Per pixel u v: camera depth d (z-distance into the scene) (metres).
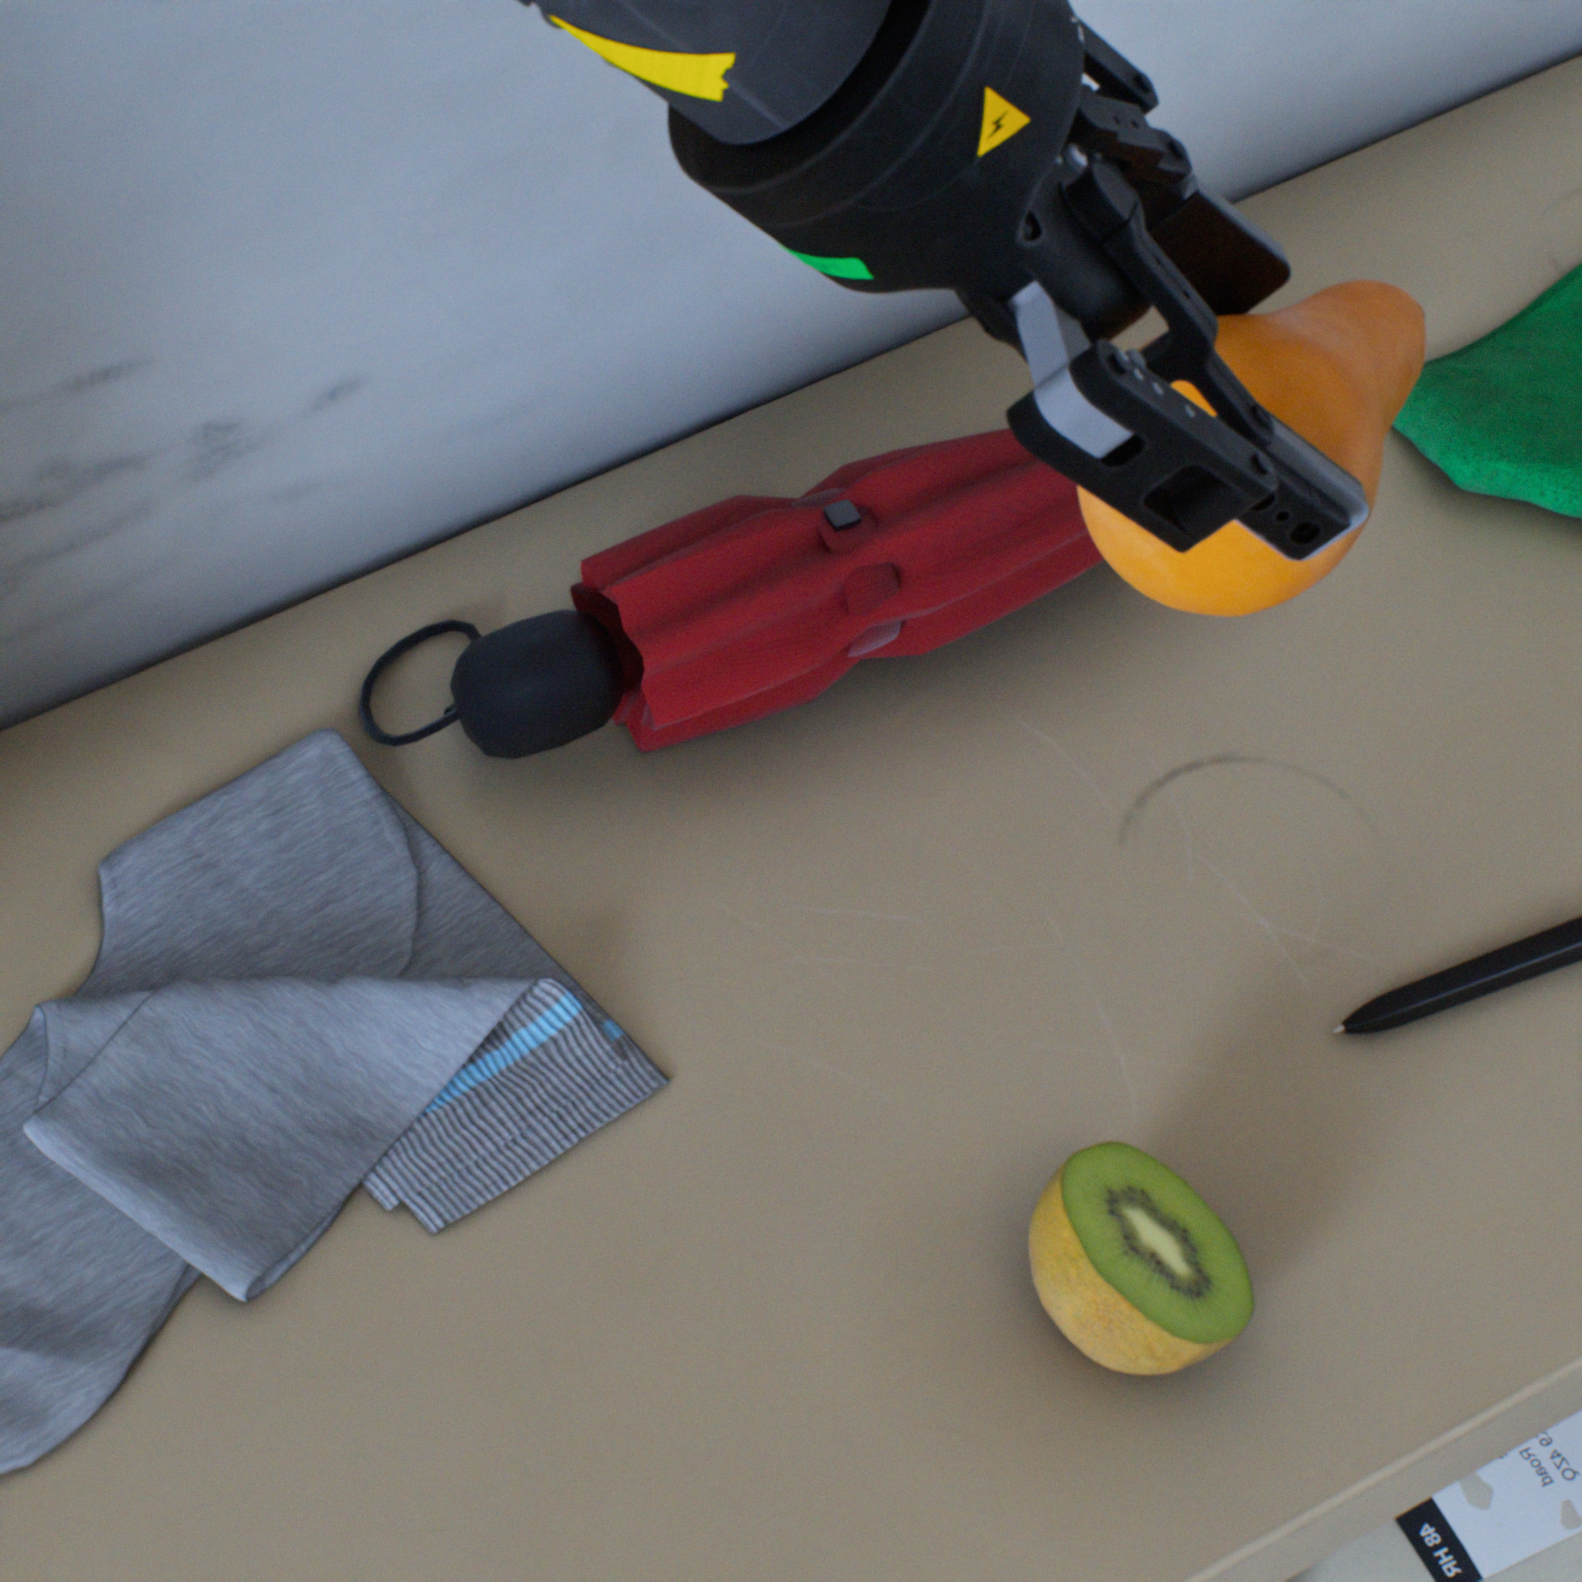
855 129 0.741
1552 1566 1.542
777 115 0.749
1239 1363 0.966
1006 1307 0.977
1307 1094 1.019
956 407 1.188
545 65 1.052
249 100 1.004
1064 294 0.773
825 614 1.082
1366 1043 1.029
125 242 1.015
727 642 1.071
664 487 1.168
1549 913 1.057
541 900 1.065
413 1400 0.962
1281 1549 0.941
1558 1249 0.986
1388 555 1.145
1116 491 0.780
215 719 1.110
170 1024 1.020
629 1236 0.993
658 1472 0.948
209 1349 0.972
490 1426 0.957
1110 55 0.862
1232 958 1.048
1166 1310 0.934
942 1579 0.928
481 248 1.087
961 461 1.101
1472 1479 1.563
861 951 1.052
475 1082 1.020
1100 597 1.136
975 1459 0.949
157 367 1.052
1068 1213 0.939
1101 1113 1.016
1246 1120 1.014
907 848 1.075
